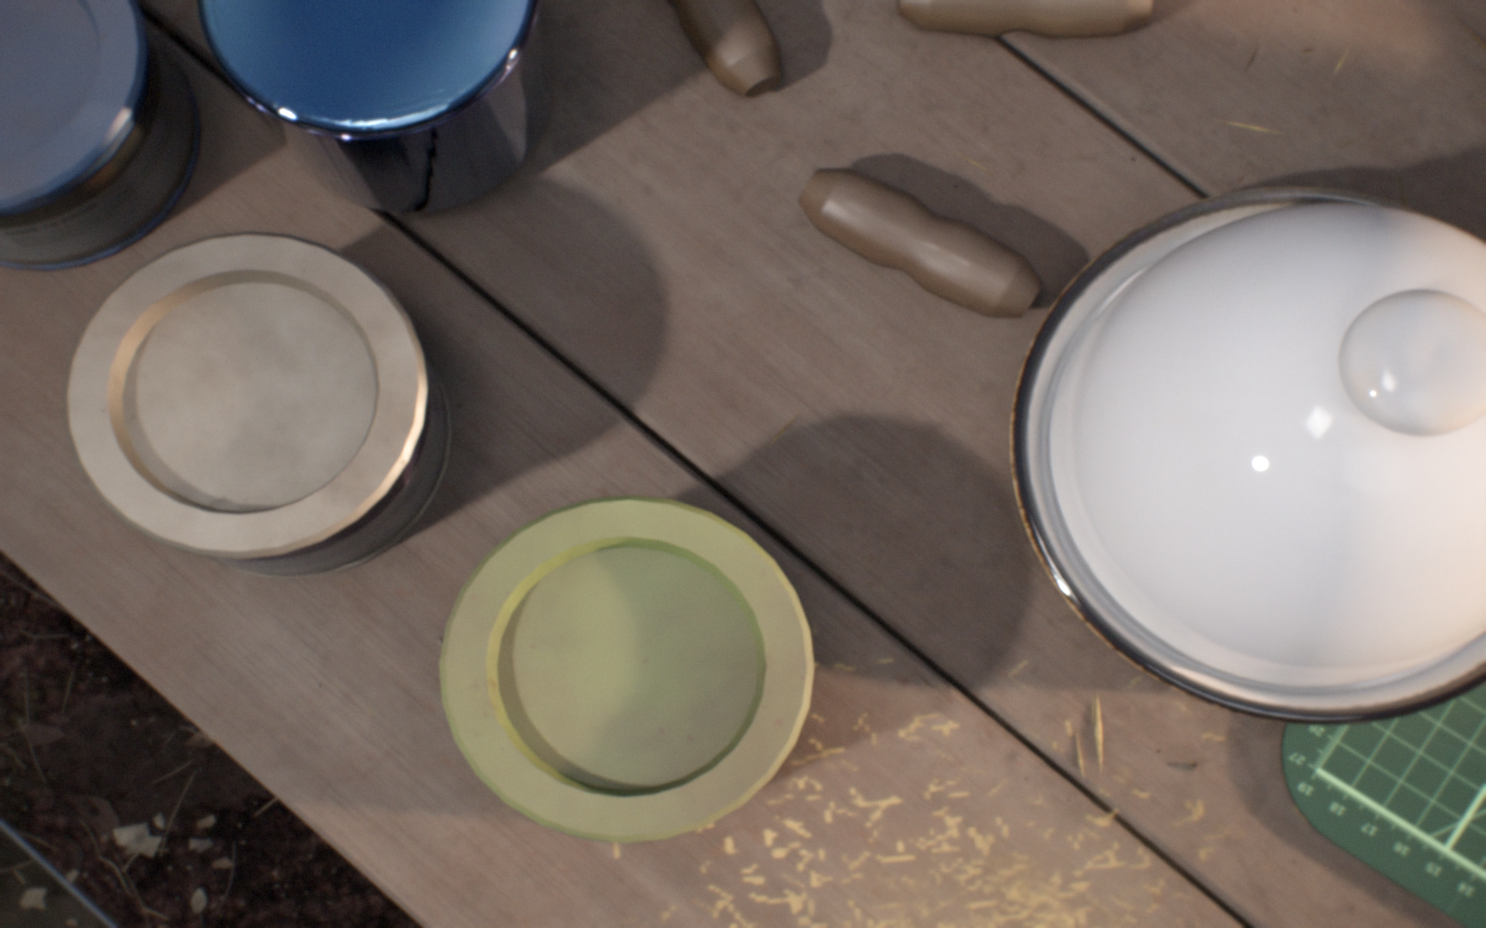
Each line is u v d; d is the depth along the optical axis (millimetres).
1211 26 577
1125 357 485
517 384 553
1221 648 499
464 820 526
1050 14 556
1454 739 528
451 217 563
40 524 543
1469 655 517
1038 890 523
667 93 572
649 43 575
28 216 513
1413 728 528
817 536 543
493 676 474
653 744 473
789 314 557
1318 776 526
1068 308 535
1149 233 539
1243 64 574
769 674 471
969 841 525
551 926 520
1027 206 564
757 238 562
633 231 562
